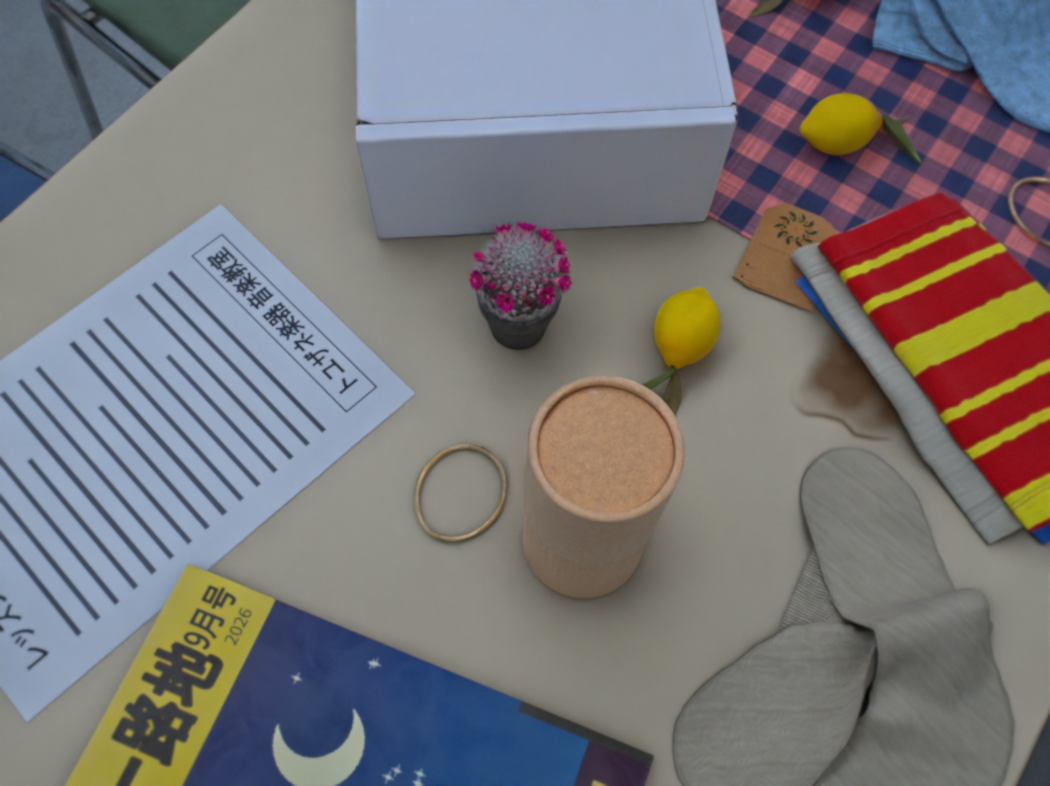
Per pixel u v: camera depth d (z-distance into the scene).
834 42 0.776
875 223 0.679
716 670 0.576
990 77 0.747
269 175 0.718
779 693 0.569
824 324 0.673
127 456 0.626
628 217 0.692
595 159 0.630
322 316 0.670
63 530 0.605
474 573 0.598
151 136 0.731
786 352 0.664
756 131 0.739
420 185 0.642
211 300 0.674
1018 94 0.746
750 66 0.765
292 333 0.664
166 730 0.550
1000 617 0.592
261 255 0.689
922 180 0.722
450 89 0.615
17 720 0.560
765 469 0.629
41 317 0.667
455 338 0.665
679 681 0.574
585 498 0.456
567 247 0.696
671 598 0.594
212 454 0.627
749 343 0.666
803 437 0.638
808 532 0.612
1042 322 0.649
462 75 0.620
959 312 0.651
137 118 0.738
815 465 0.628
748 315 0.675
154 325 0.665
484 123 0.604
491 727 0.553
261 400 0.643
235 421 0.637
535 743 0.550
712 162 0.642
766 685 0.571
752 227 0.703
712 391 0.651
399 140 0.601
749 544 0.608
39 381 0.646
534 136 0.606
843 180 0.721
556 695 0.569
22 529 0.605
